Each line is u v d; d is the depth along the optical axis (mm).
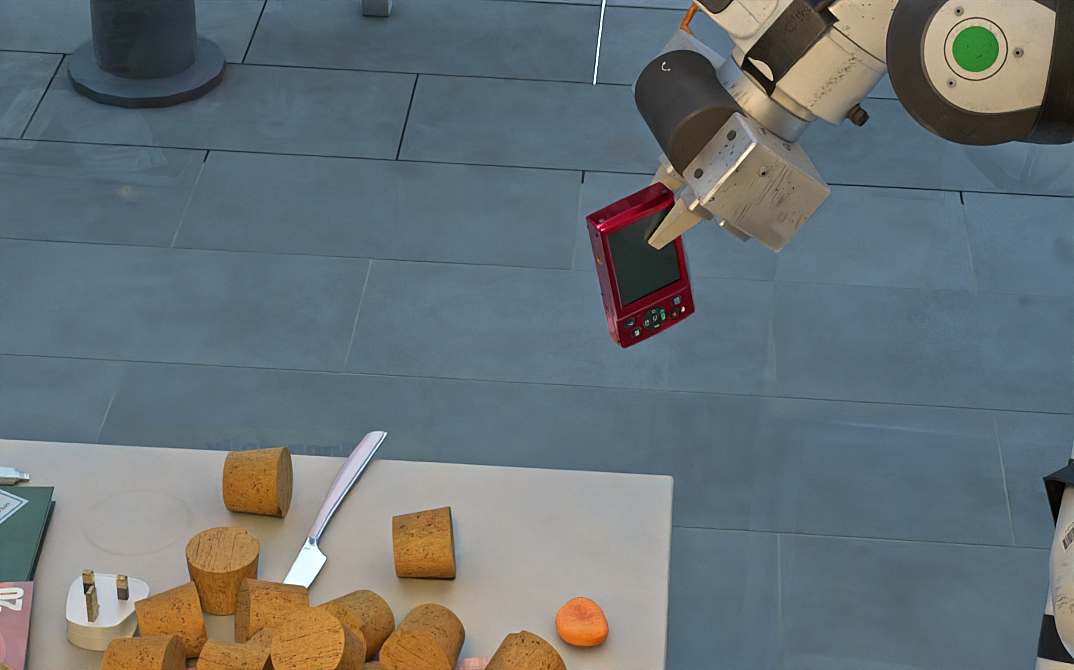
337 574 1602
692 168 1368
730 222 1360
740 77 1379
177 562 1607
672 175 1431
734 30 1369
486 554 1625
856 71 1360
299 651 1419
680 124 1357
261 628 1504
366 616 1500
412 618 1498
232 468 1632
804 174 1357
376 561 1614
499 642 1550
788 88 1357
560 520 1659
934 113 1261
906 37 1259
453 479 1693
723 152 1353
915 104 1268
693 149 1368
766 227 1368
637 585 1603
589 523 1657
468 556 1622
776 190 1356
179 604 1505
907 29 1260
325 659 1412
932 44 1246
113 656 1463
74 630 1527
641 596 1594
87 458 1699
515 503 1673
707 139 1367
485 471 1703
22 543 1597
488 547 1631
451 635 1495
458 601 1583
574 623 1549
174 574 1596
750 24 1363
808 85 1357
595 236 1407
